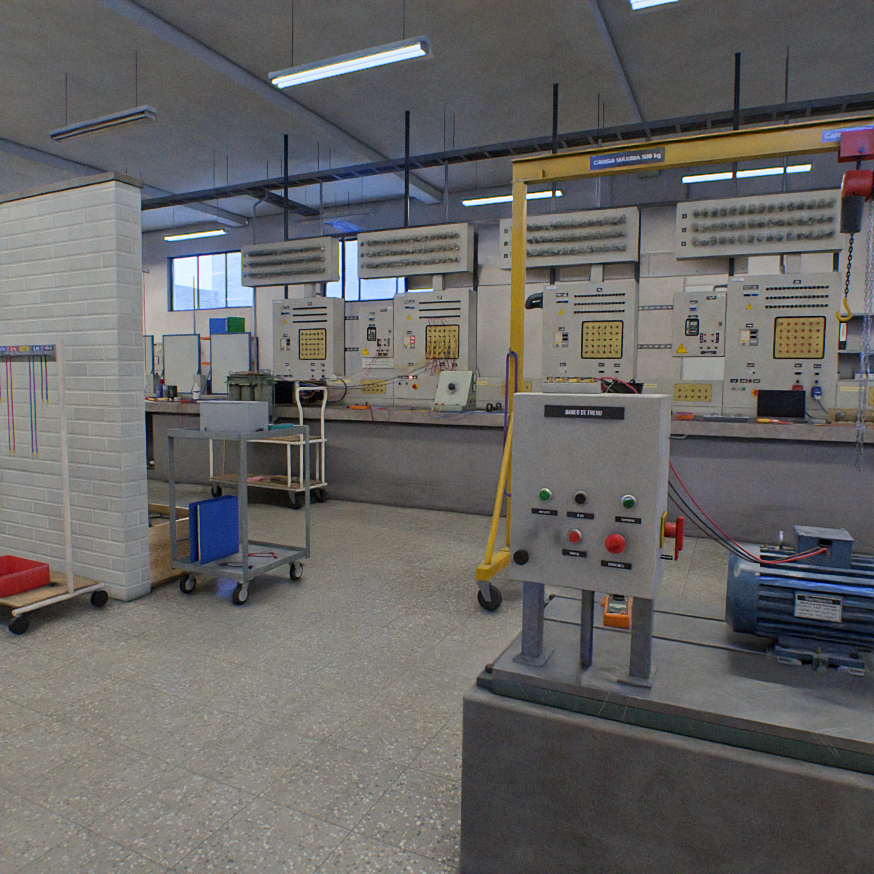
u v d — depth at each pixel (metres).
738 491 4.507
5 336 3.451
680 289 7.829
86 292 3.143
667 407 1.319
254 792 1.725
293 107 6.121
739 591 1.474
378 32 4.887
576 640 1.550
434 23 4.753
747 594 1.466
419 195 8.854
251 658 2.566
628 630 1.614
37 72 5.494
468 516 5.299
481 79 5.660
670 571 3.808
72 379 3.233
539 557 1.347
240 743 1.960
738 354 5.075
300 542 4.399
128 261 3.100
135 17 4.481
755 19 4.593
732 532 4.542
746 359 5.053
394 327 6.370
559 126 6.704
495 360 9.039
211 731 2.024
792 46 4.953
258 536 4.548
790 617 1.430
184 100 6.115
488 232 8.947
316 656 2.595
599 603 1.825
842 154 2.711
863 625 1.373
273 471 6.257
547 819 1.336
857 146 2.685
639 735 1.245
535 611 1.431
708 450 4.573
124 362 3.109
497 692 1.397
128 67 5.434
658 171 7.798
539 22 4.718
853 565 1.424
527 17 4.654
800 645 1.450
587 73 5.223
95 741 1.948
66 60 5.290
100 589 3.104
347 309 10.011
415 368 6.123
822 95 5.797
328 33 4.903
